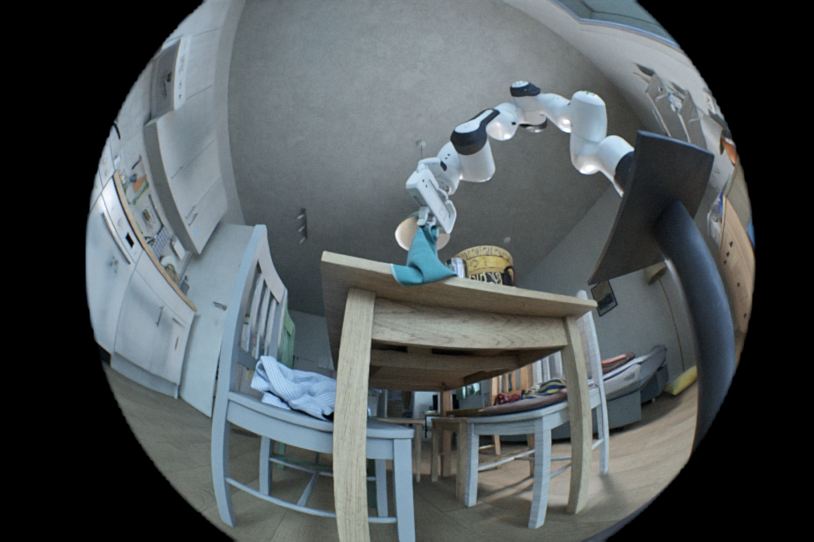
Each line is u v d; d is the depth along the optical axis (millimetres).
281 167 2254
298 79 1451
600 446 430
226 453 195
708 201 631
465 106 1819
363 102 1773
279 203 2688
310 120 1851
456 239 3315
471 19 1059
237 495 177
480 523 314
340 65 1424
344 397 320
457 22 1102
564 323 601
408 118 1939
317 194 2632
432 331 469
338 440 268
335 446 259
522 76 1476
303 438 303
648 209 212
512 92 615
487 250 711
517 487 570
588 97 330
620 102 1325
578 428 390
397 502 251
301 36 1062
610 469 320
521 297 491
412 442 2471
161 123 433
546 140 2008
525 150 2149
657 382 802
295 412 375
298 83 1487
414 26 1155
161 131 476
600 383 590
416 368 671
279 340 724
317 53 1268
